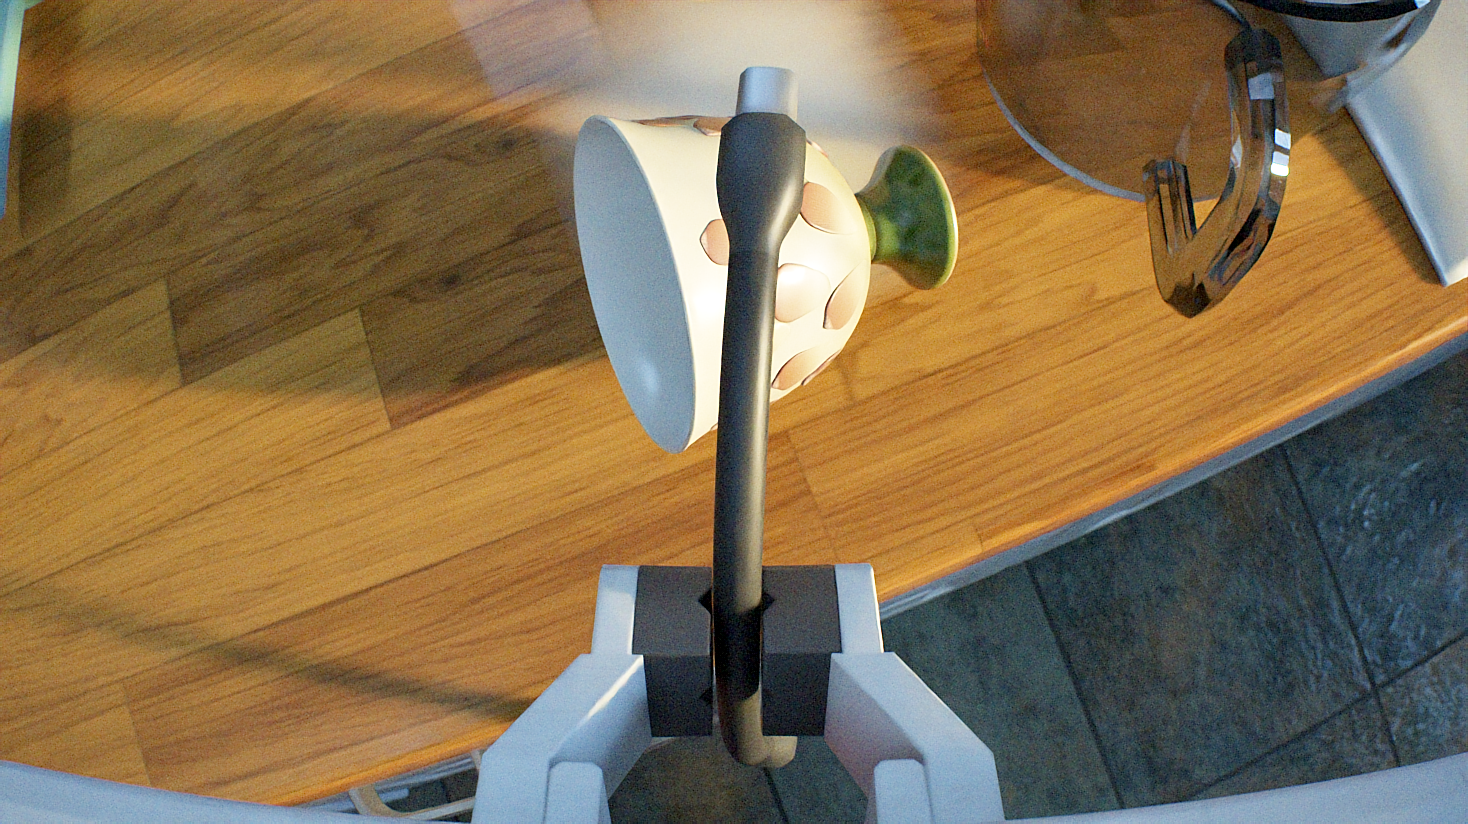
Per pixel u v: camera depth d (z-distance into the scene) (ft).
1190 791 3.462
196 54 0.958
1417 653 3.498
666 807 3.586
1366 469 3.691
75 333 0.892
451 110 0.914
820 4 0.915
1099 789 3.494
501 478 0.830
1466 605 3.521
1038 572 3.700
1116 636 3.623
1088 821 0.337
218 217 0.907
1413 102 0.826
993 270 0.845
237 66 0.949
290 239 0.895
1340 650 3.534
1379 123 0.835
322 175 0.908
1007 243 0.849
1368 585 3.583
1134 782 3.489
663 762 3.626
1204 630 3.601
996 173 0.865
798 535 0.804
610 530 0.814
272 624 0.812
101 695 0.805
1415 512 3.632
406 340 0.863
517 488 0.827
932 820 0.366
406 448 0.841
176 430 0.859
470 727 0.784
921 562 0.793
